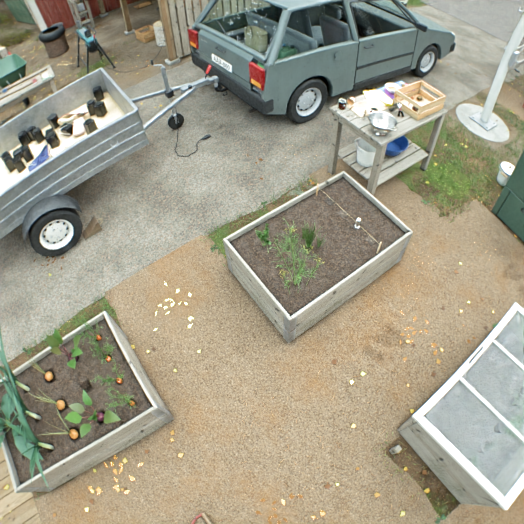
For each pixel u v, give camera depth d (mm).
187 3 4447
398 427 2438
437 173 3755
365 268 2693
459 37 5996
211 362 2741
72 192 3723
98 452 2135
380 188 3626
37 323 2902
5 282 3131
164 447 2396
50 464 1952
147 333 2866
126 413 2183
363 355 2743
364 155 3327
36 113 3343
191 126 4210
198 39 3925
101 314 2499
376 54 3943
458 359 2681
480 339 2757
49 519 2042
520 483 1642
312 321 2793
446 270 3114
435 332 2814
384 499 2159
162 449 2388
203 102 4477
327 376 2667
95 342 2439
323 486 2241
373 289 3036
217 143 4021
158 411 2215
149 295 3045
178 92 4646
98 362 2362
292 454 2373
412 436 2243
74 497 2139
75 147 2800
